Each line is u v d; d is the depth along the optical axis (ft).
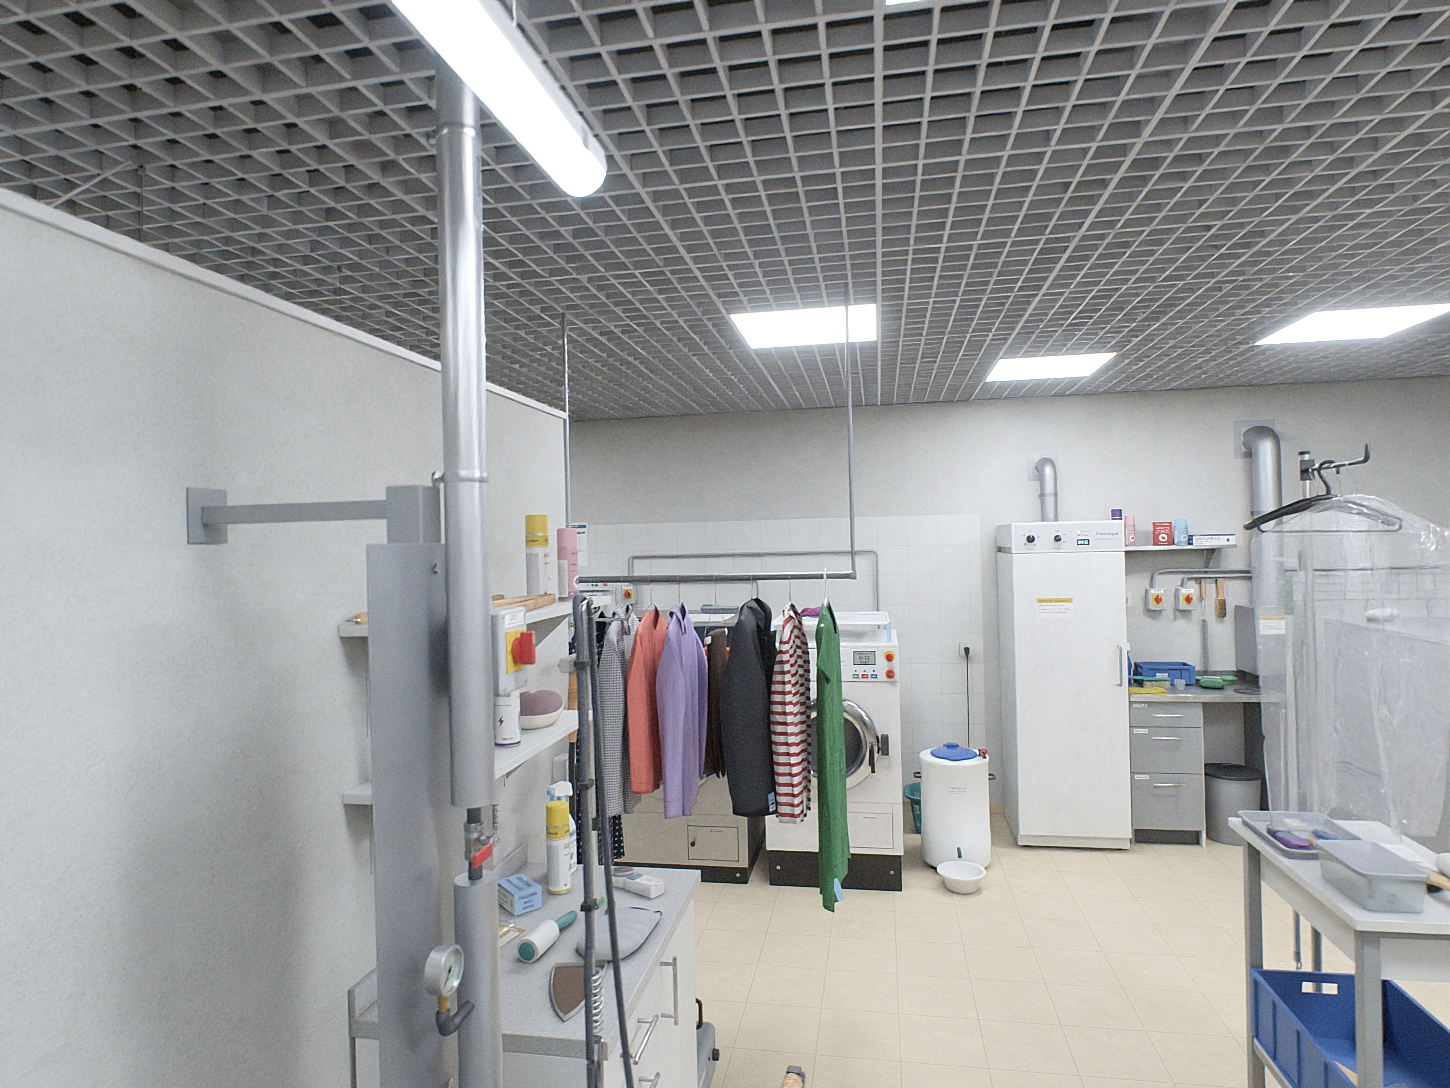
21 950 3.423
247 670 4.710
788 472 18.839
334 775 5.433
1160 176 7.112
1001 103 5.771
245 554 4.718
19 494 3.471
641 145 6.231
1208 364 14.896
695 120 5.821
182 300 4.326
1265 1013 8.382
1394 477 16.663
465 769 4.087
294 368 5.158
